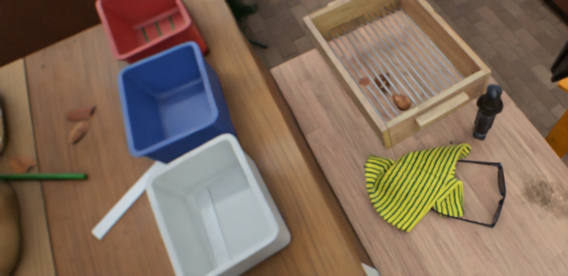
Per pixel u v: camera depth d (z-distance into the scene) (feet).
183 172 1.140
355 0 2.169
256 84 1.454
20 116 1.379
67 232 1.194
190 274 0.997
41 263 1.148
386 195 2.109
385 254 2.003
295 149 1.339
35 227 1.197
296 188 1.279
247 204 1.238
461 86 1.903
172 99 1.405
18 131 1.351
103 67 1.483
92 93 1.428
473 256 2.009
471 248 2.026
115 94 1.427
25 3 4.155
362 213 2.092
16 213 1.195
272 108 1.409
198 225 1.192
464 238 2.047
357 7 2.229
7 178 1.250
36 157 1.310
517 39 6.489
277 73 2.477
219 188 1.258
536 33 6.560
